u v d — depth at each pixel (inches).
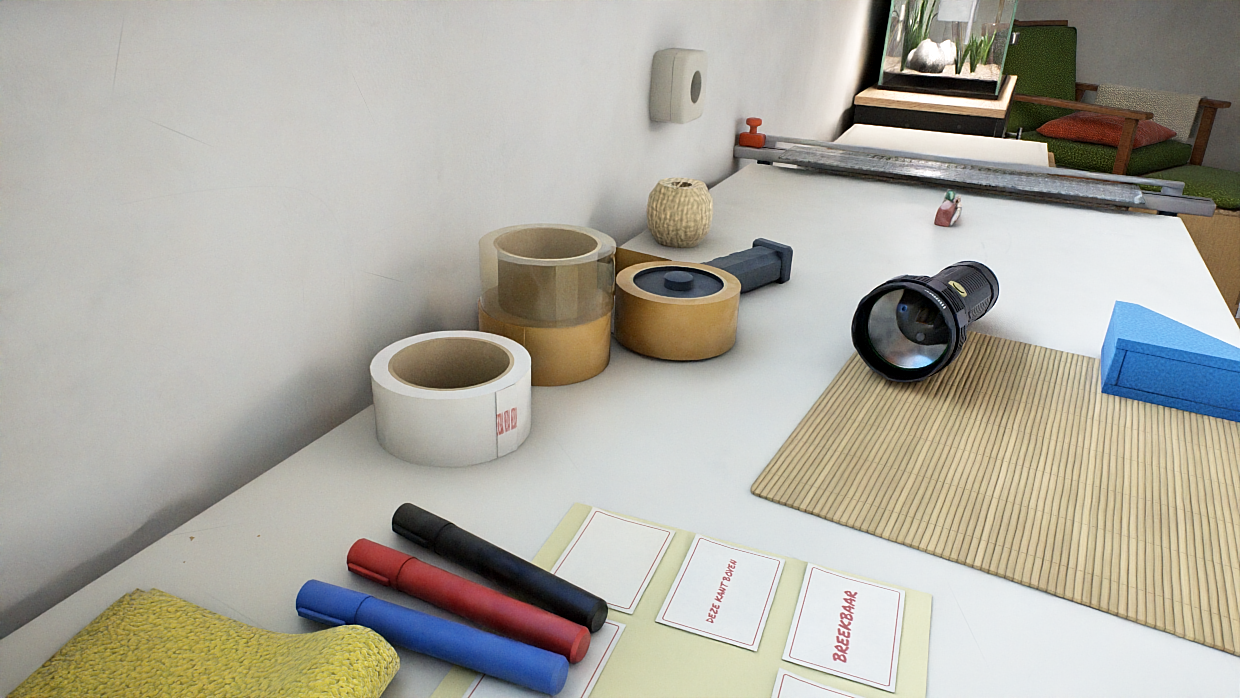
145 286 18.46
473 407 20.54
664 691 14.79
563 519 19.18
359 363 25.50
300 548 18.01
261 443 22.53
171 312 19.19
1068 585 17.66
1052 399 25.32
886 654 15.73
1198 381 24.51
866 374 26.41
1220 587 17.80
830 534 19.10
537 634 15.17
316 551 17.94
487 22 27.90
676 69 40.33
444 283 28.69
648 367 26.55
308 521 18.86
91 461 18.15
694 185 37.34
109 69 16.78
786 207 44.51
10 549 16.96
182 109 18.41
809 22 67.08
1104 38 160.56
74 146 16.46
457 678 14.89
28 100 15.55
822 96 77.05
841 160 52.97
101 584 16.82
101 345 17.81
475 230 29.76
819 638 16.04
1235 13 151.26
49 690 13.97
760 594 17.09
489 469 21.00
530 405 22.53
